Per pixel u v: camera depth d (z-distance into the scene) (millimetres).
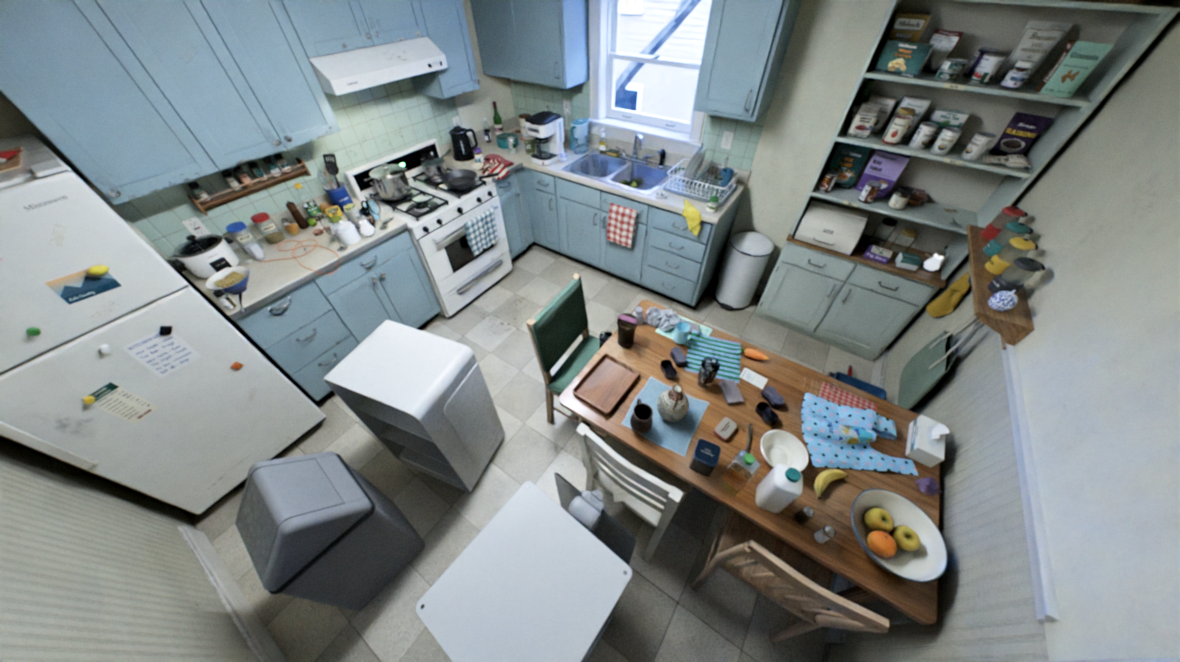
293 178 2236
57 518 1236
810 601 1134
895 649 1195
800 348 2751
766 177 2576
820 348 2749
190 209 1919
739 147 2553
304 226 2266
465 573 1041
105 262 1271
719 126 2543
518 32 2624
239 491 2045
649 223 2685
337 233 2089
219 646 1340
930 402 1702
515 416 2370
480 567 1051
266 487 1237
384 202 2490
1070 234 1302
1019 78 1520
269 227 2093
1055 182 1531
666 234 2636
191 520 1937
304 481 1326
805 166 2399
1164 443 743
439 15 2279
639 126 2906
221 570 1733
